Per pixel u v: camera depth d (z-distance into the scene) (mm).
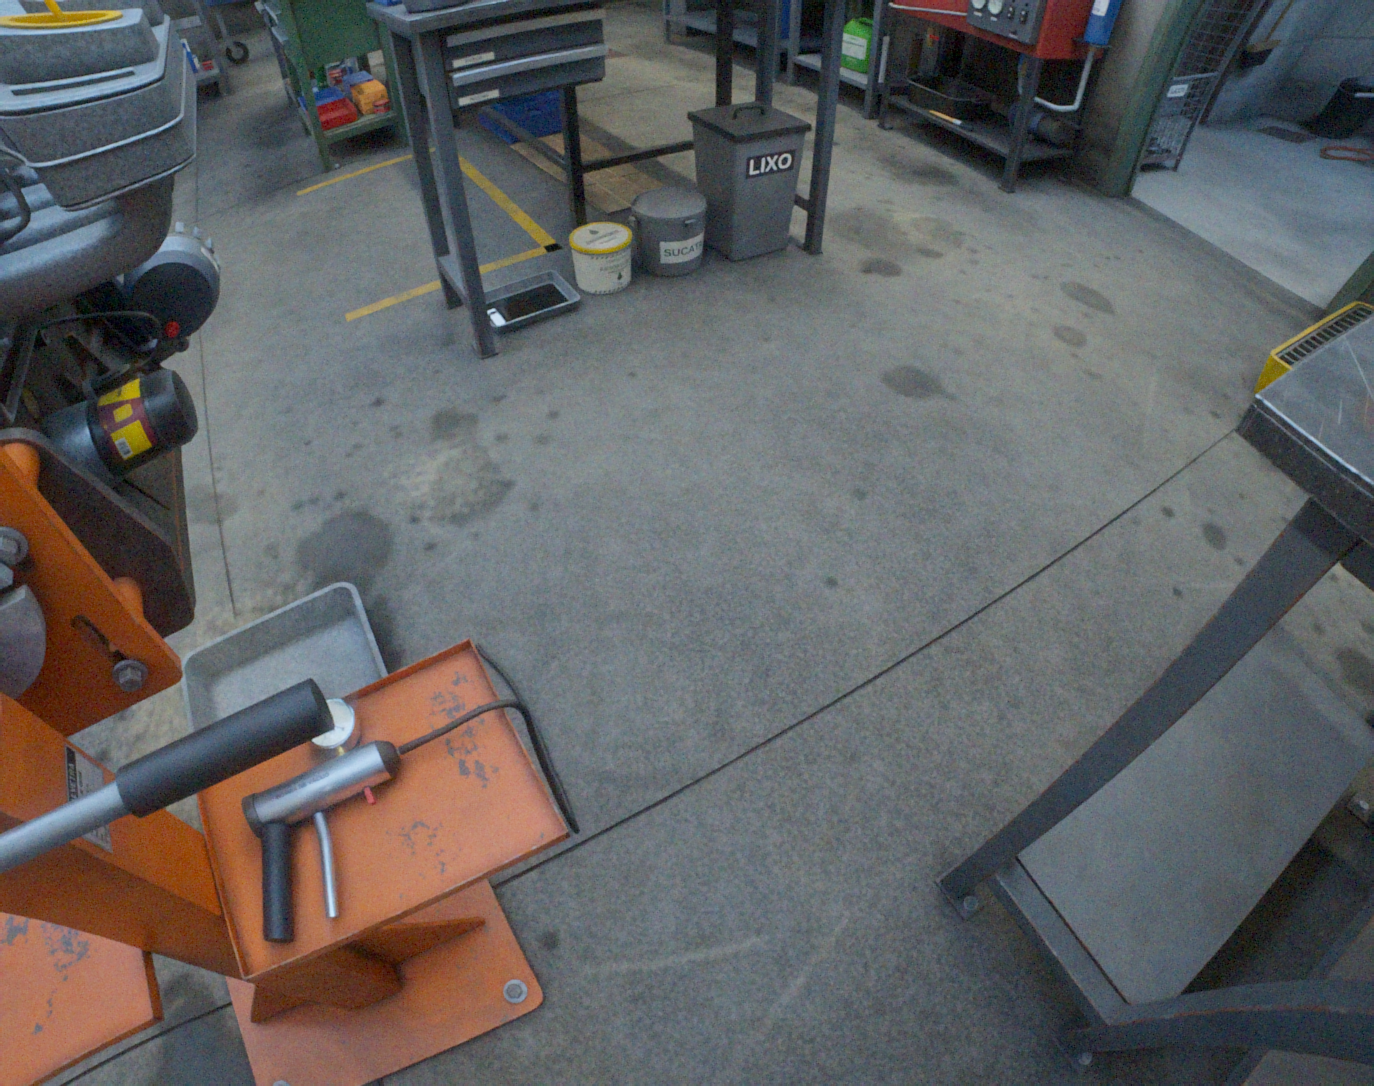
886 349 1832
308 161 2934
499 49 1277
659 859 1060
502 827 605
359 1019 887
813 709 1211
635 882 1038
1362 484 296
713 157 1910
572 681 1253
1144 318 1995
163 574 554
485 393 1740
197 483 1585
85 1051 451
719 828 1088
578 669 1267
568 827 1092
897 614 1324
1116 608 1317
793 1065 863
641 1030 902
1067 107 2227
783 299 1978
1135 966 758
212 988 904
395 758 616
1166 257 2298
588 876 1044
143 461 568
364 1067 843
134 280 677
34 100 320
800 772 1142
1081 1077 809
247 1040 851
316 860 580
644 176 2516
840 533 1447
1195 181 2908
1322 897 929
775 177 1931
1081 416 1677
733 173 1868
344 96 2909
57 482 442
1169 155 2899
